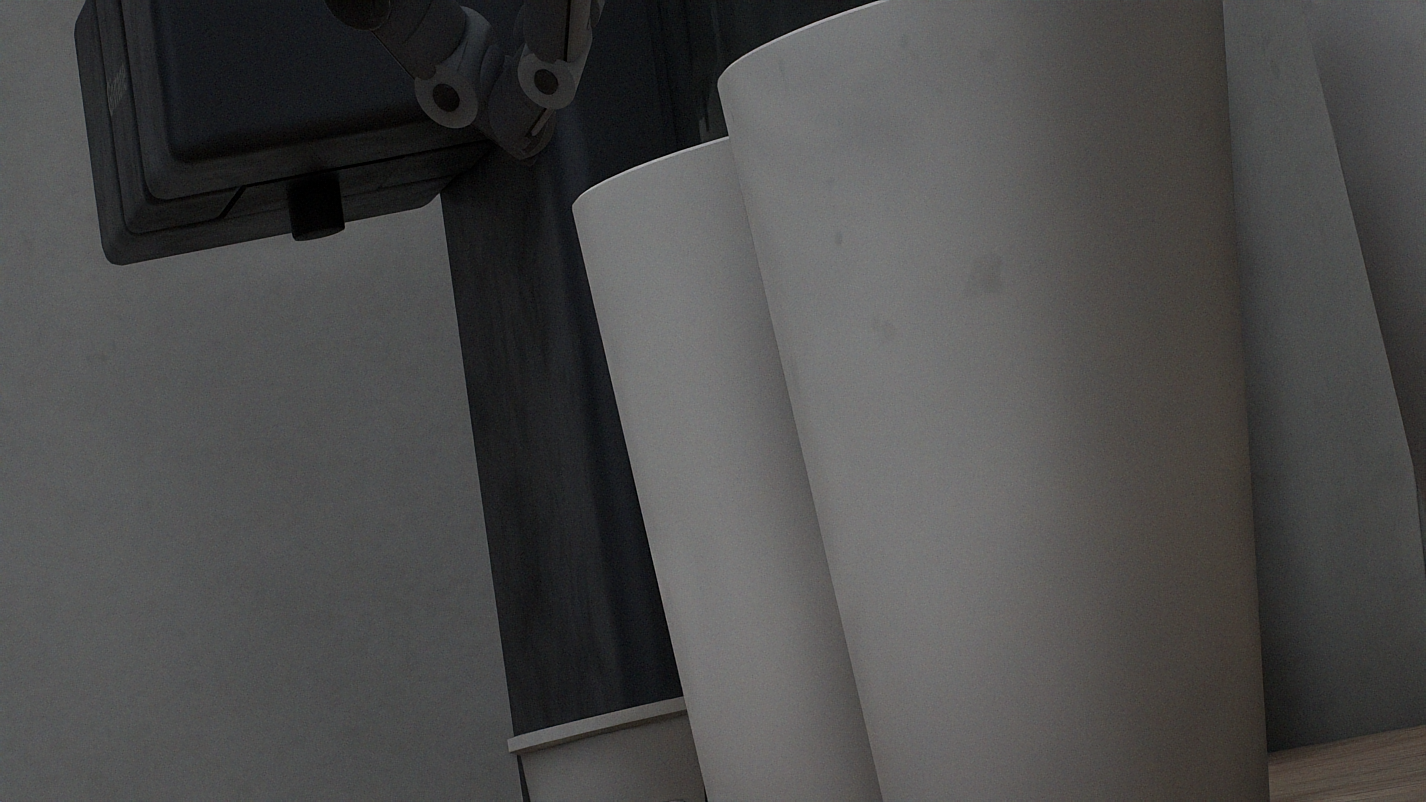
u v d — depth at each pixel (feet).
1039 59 2.015
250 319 5.526
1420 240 2.161
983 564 2.027
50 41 5.491
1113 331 2.025
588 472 4.346
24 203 5.462
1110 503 2.024
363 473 5.547
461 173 4.741
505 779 5.560
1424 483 2.208
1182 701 2.037
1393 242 2.182
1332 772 3.513
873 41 2.025
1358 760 3.682
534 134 3.087
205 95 4.237
